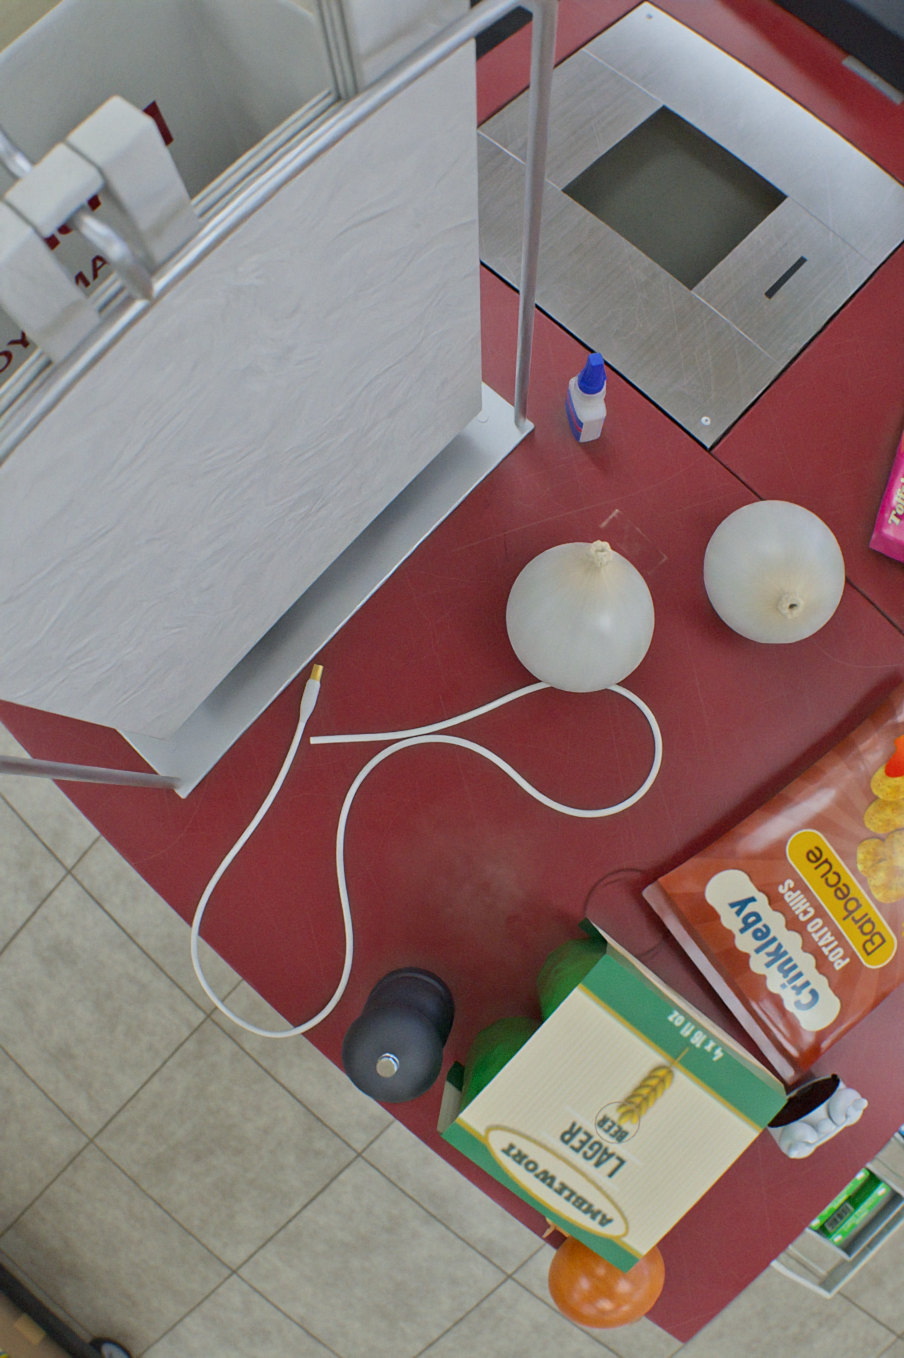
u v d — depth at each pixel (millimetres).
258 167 304
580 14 755
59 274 250
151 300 264
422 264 428
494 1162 495
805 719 683
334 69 294
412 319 466
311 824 674
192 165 560
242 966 663
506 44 750
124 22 421
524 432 702
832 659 688
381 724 682
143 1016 1547
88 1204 1504
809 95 745
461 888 669
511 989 661
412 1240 1503
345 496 580
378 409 520
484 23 276
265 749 680
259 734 681
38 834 1582
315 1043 656
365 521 646
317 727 682
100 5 398
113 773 543
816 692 685
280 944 665
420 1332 1481
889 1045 655
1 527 315
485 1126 497
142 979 1554
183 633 529
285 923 666
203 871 670
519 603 622
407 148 340
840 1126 570
